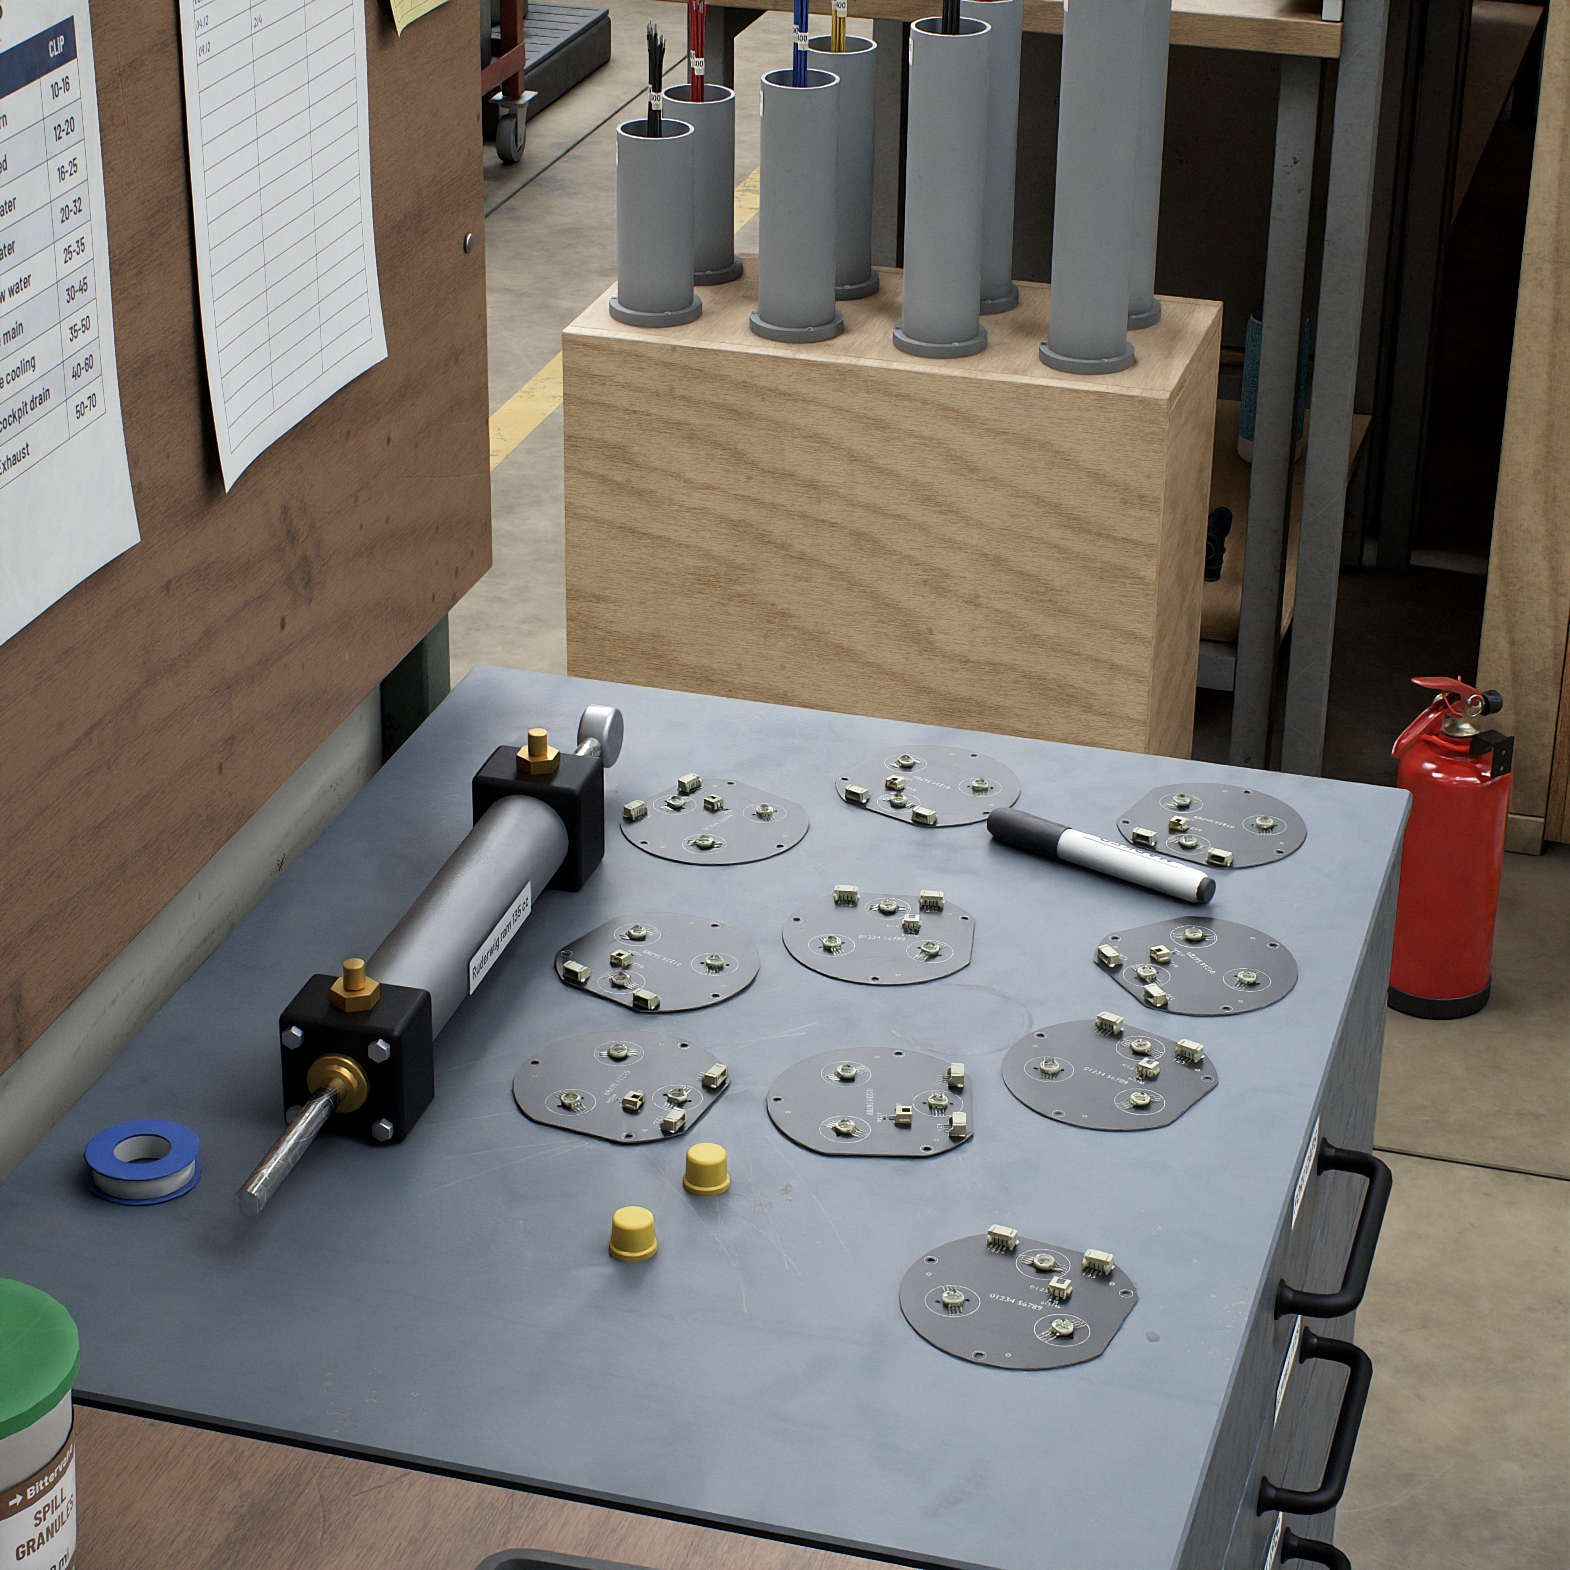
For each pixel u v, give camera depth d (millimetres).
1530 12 6356
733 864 1901
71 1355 1263
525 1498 1377
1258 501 3748
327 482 1868
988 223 3509
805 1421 1457
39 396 1532
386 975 1677
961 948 1819
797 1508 1406
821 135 3383
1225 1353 1505
